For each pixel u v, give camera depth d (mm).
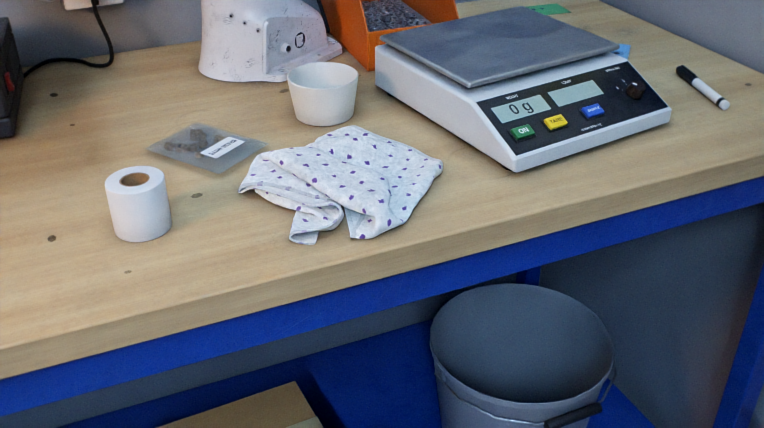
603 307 1706
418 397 1615
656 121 987
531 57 989
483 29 1080
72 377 726
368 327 1772
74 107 1070
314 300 799
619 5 1445
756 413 1347
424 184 861
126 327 697
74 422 1559
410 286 843
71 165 928
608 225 925
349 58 1217
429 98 992
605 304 1696
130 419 1566
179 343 757
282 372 1679
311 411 1312
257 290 736
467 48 1017
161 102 1081
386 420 1562
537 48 1017
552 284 1880
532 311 1479
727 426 1312
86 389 739
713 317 1396
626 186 878
